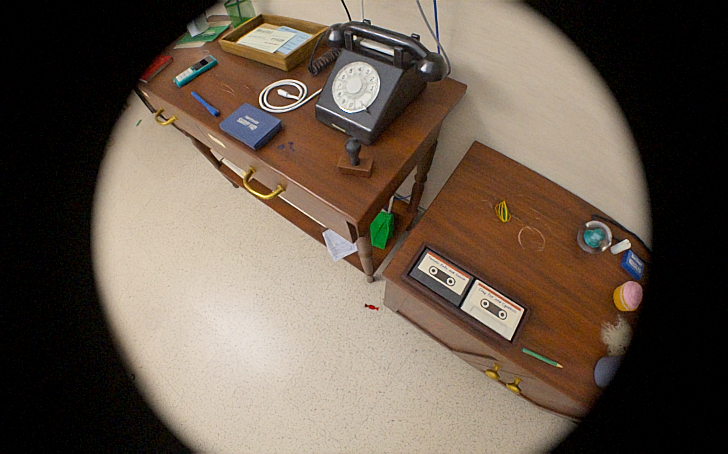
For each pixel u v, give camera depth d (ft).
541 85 1.348
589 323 1.378
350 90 1.313
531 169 1.829
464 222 1.674
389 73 1.256
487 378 3.030
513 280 1.510
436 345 3.222
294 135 1.471
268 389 3.069
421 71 1.202
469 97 1.733
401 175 1.800
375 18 1.623
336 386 3.072
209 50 1.973
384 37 1.200
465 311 1.365
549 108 1.428
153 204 4.271
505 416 2.834
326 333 3.331
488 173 1.821
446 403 2.943
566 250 1.568
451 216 1.695
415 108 1.522
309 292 3.554
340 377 3.113
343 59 1.335
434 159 2.520
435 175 2.716
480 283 1.425
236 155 1.746
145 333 3.358
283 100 1.603
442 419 2.871
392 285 1.650
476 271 1.542
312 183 1.330
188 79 1.763
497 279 1.517
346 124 1.389
